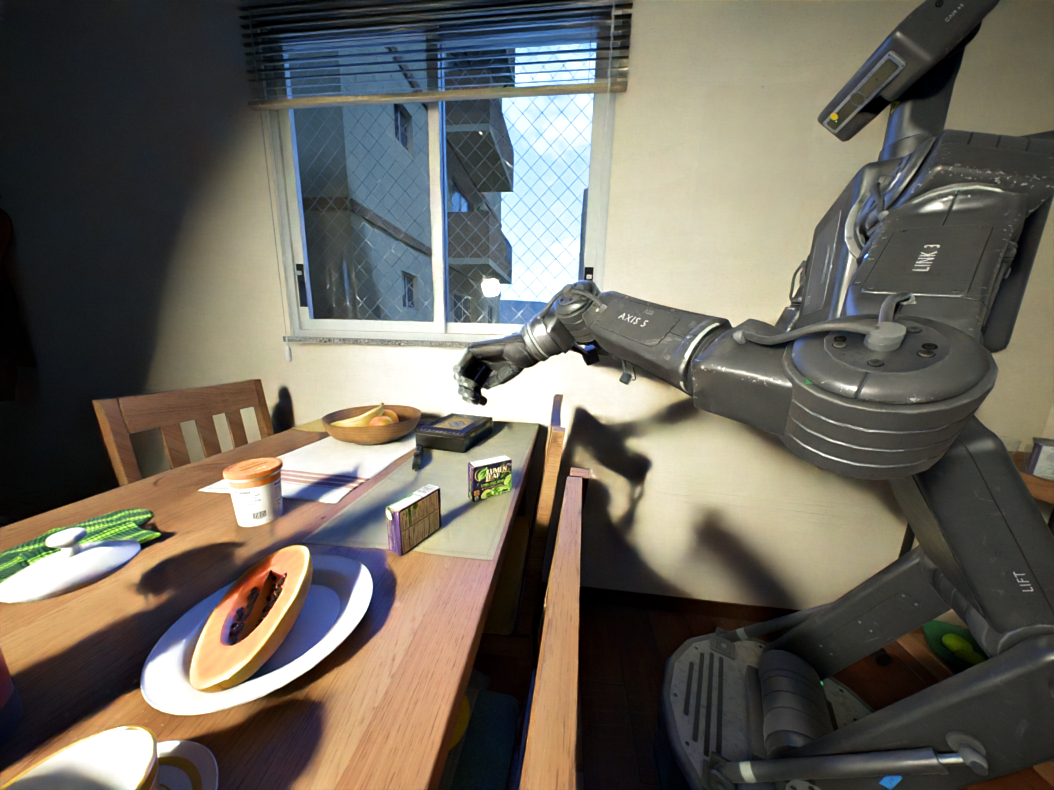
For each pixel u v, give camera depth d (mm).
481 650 744
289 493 643
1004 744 428
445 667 320
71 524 528
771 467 1159
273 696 291
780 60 940
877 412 180
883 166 410
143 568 438
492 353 466
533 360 467
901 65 424
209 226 1230
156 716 273
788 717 633
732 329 267
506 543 542
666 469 1204
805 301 627
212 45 1108
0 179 1292
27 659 316
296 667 298
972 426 444
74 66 1175
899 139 476
